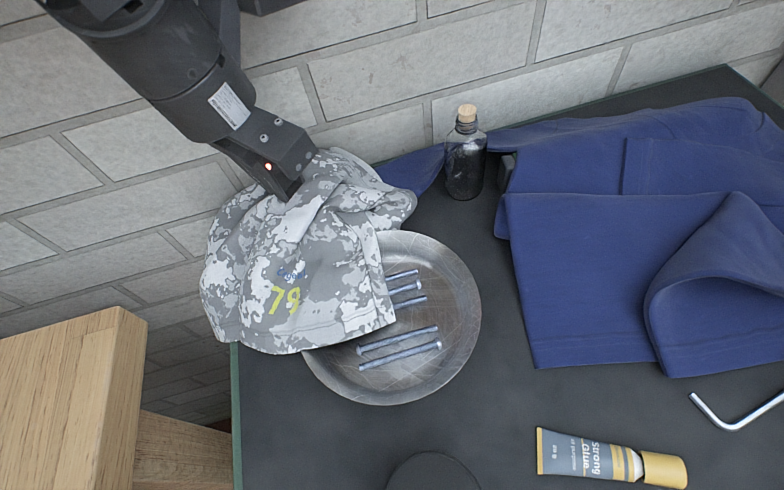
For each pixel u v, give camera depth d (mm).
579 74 430
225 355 791
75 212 413
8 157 347
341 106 389
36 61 292
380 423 299
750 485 249
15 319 532
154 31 188
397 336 315
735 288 302
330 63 350
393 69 370
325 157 389
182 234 479
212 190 435
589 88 451
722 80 443
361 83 374
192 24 202
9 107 314
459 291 330
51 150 351
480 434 286
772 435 261
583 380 295
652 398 283
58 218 414
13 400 308
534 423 285
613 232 332
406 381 302
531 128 436
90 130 345
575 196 345
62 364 319
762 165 352
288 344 308
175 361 757
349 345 325
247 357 343
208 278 377
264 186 330
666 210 339
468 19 349
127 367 332
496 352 316
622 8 378
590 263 327
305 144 235
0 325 535
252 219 354
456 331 318
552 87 436
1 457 285
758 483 249
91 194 400
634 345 299
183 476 442
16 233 416
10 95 307
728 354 283
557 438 271
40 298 510
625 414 280
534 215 343
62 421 293
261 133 239
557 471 262
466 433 287
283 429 306
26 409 302
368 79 372
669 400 281
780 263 288
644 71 450
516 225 345
